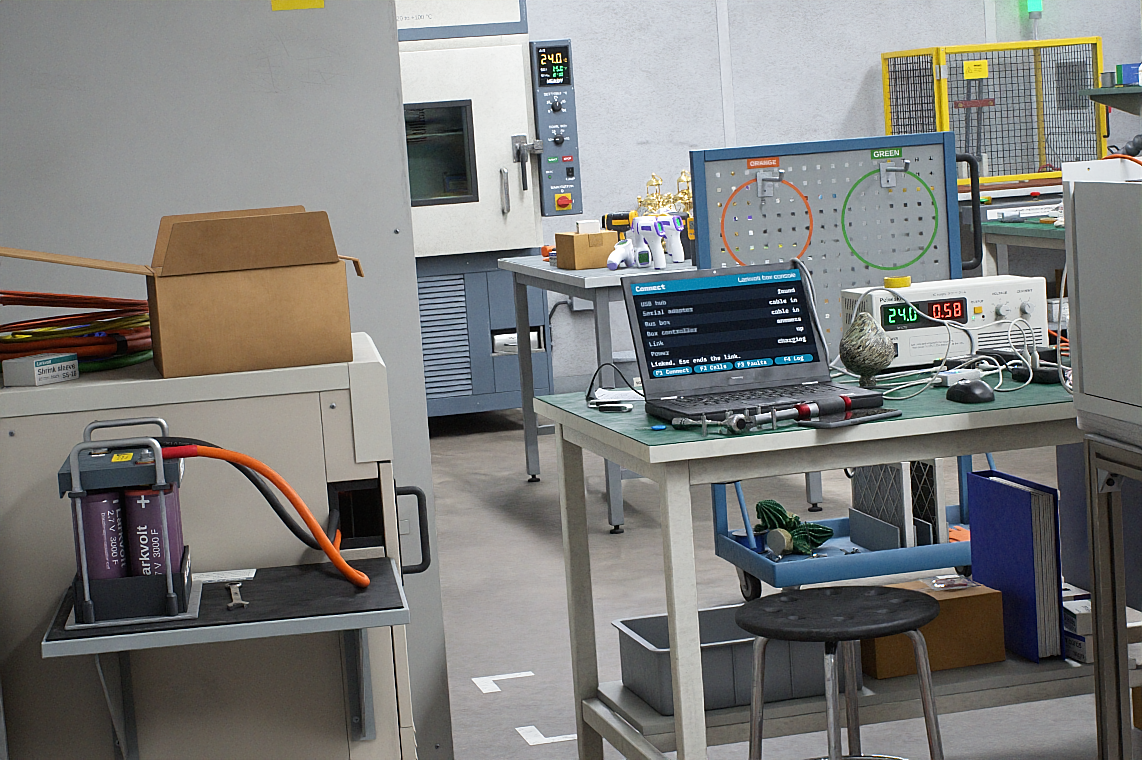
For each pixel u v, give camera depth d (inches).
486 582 261.64
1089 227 141.15
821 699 167.50
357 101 164.19
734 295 164.34
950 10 441.71
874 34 438.78
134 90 160.71
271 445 127.56
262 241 126.63
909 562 227.70
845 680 156.69
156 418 122.86
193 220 135.16
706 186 238.89
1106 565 142.41
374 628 129.25
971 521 182.57
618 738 165.75
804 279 165.98
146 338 135.97
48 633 115.15
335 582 122.41
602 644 227.16
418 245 373.58
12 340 134.67
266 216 126.24
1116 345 139.01
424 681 168.99
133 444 114.48
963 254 446.65
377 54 164.21
